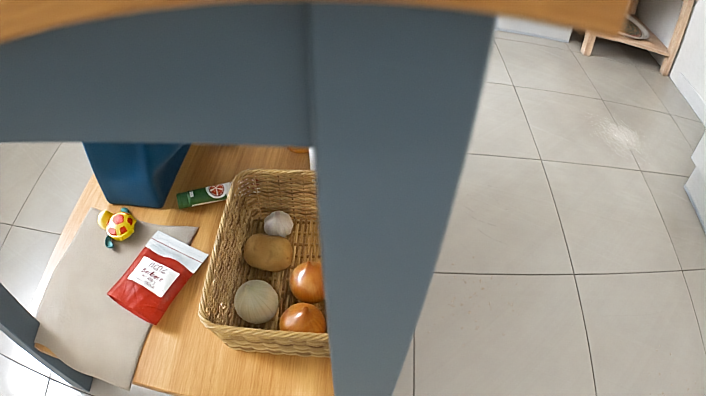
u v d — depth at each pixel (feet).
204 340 2.131
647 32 6.362
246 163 3.071
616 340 2.963
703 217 3.816
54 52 0.504
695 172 4.020
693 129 5.206
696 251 3.577
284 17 0.484
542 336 3.040
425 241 0.713
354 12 0.428
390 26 0.438
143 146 2.435
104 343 2.026
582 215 3.908
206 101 0.582
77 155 4.304
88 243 2.496
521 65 5.870
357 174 0.607
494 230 3.764
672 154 4.700
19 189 3.888
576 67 6.026
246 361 2.071
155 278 2.268
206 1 0.324
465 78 0.480
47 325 2.024
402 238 0.709
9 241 3.367
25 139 0.643
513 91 5.348
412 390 2.767
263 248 2.344
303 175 2.484
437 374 2.853
